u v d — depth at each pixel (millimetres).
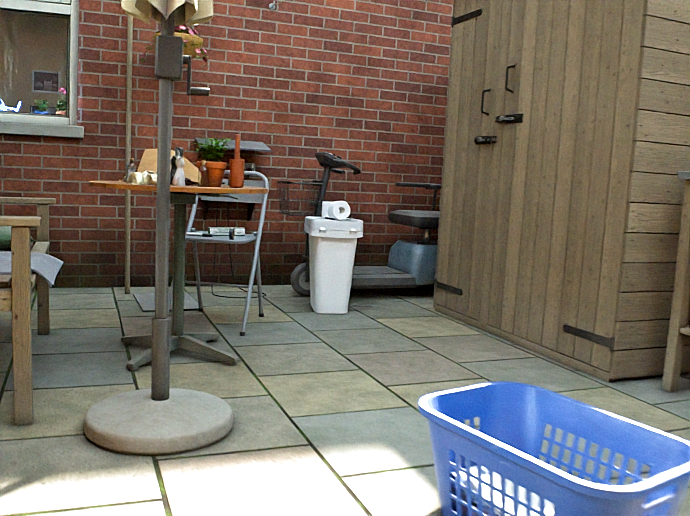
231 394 2336
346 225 3687
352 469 1783
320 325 3485
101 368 2545
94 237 4179
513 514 1331
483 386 1695
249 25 4356
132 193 4229
